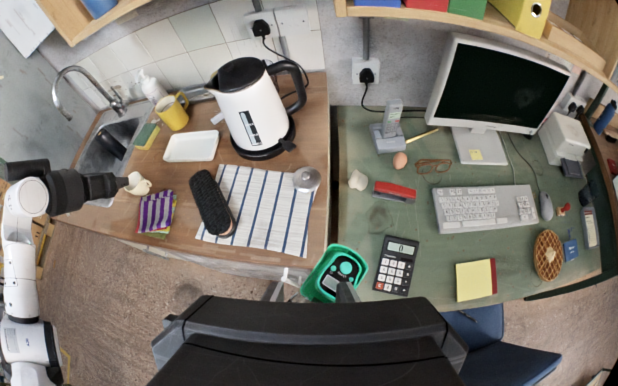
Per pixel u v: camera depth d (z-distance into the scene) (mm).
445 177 617
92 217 707
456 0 226
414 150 688
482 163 583
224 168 643
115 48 715
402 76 684
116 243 1743
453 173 614
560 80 258
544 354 204
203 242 559
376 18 530
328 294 148
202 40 687
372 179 686
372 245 600
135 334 1340
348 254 180
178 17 608
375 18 531
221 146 684
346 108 835
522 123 462
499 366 325
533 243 414
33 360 181
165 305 1403
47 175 327
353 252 168
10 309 202
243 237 538
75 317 1503
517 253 430
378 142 702
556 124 406
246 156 620
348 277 154
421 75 656
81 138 989
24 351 175
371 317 68
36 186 277
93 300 1544
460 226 528
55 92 599
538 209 445
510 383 213
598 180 284
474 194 549
